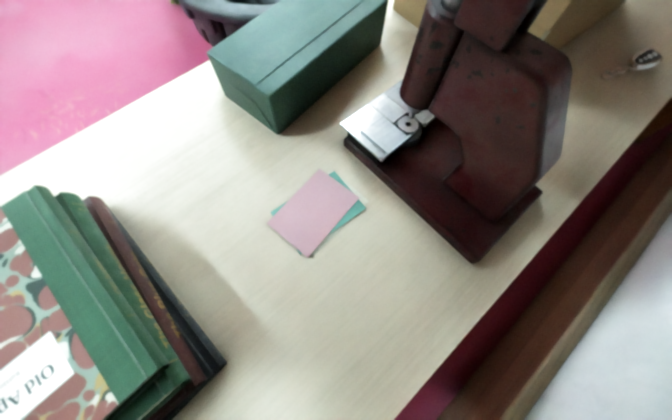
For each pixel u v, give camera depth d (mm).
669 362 241
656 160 539
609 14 450
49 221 227
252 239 307
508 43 183
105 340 192
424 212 303
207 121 369
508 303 470
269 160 346
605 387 268
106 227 270
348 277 291
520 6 162
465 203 306
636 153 585
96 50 704
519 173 231
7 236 220
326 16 347
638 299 324
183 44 712
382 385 254
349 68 393
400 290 286
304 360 262
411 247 303
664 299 296
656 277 329
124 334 195
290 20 345
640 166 572
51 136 603
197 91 389
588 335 338
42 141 598
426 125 325
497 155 237
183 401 235
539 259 499
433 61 226
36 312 199
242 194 328
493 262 297
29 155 584
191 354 238
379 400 249
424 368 259
